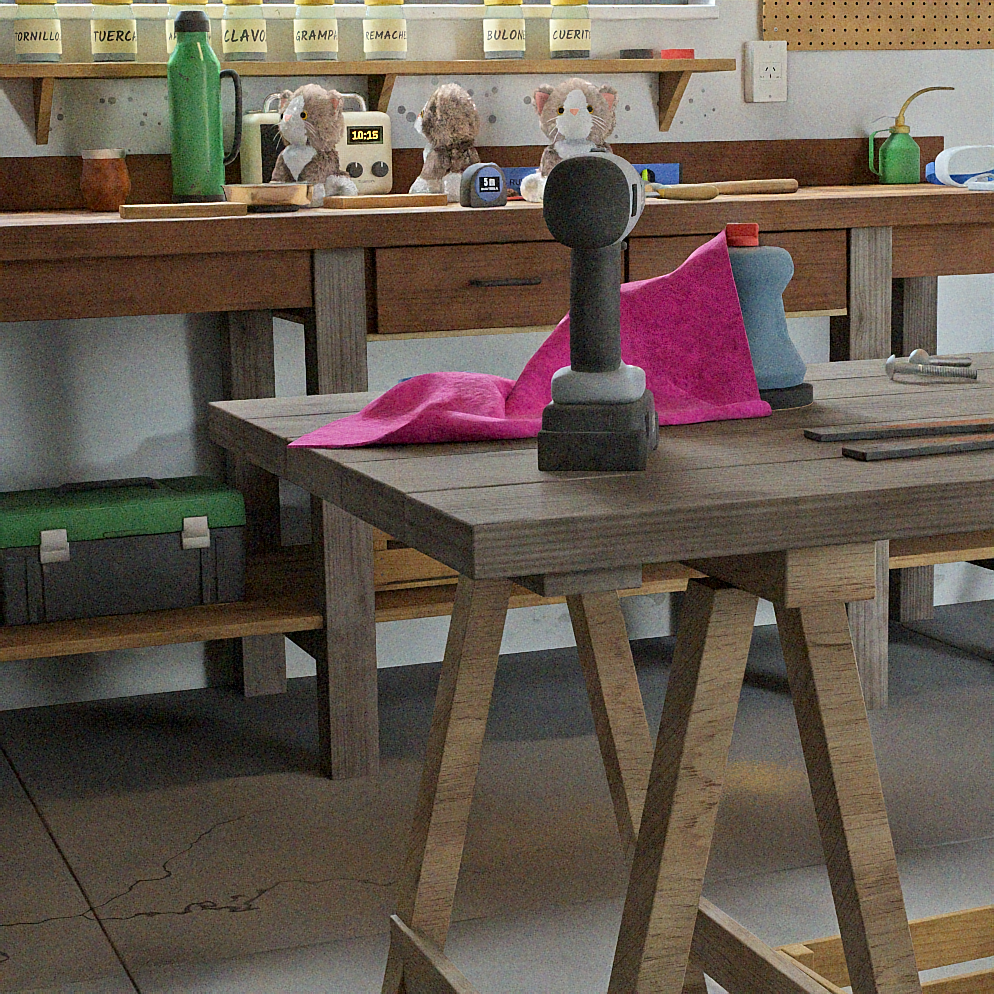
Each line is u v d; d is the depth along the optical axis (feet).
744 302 6.009
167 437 12.598
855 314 11.686
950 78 14.136
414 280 10.713
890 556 12.092
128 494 11.121
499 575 4.363
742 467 4.990
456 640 6.410
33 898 9.370
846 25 13.722
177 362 12.554
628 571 4.541
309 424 5.894
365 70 12.263
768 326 6.024
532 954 8.614
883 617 12.039
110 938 8.896
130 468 12.546
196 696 12.712
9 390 12.227
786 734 11.664
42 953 8.732
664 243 11.176
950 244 11.875
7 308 10.078
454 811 6.428
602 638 6.511
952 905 9.059
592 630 6.496
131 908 9.224
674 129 13.476
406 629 13.323
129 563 10.967
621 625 6.527
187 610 11.077
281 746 11.632
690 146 13.439
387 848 9.933
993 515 4.774
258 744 11.680
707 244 6.065
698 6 13.325
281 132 11.542
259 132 11.919
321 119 11.403
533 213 10.749
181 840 10.106
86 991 8.333
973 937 7.119
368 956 8.628
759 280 5.975
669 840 4.973
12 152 12.038
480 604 6.357
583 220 4.834
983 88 14.237
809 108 13.795
